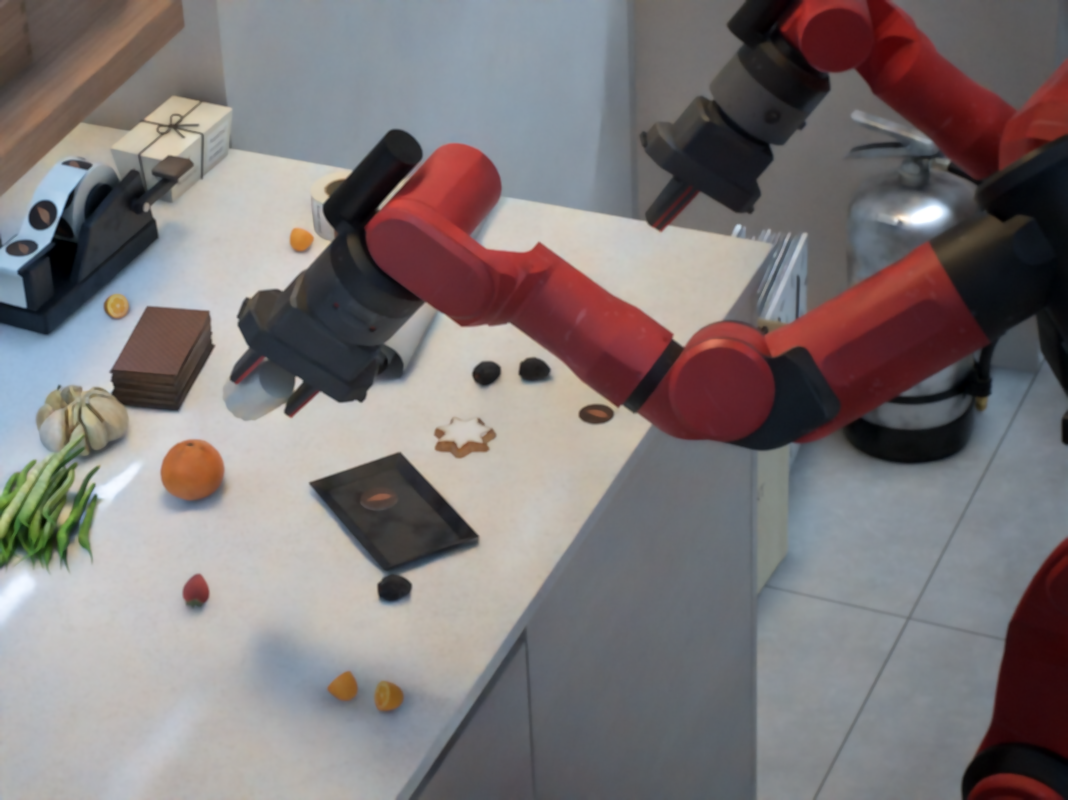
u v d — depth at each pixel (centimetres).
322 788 247.3
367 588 269.1
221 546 276.1
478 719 263.4
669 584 305.8
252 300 248.9
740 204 282.5
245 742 252.9
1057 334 247.3
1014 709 277.5
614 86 445.3
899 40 278.5
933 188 416.5
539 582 267.7
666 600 305.9
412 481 281.4
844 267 455.0
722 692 330.4
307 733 253.2
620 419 287.7
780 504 411.0
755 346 230.7
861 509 425.0
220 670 261.2
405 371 297.7
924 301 226.9
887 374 228.6
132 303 312.6
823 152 446.2
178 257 319.5
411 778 247.8
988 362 425.1
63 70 292.3
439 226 232.0
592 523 276.6
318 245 319.1
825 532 421.3
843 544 418.7
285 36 345.3
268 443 289.3
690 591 312.8
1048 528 417.8
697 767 327.1
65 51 295.7
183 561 274.7
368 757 250.0
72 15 302.1
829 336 229.1
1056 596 263.3
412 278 234.5
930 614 404.4
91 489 282.5
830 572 413.7
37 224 309.3
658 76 452.4
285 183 330.7
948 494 426.3
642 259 311.3
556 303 233.6
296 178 331.4
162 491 284.2
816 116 443.6
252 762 250.7
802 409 228.8
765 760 382.9
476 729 263.5
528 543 272.6
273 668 260.8
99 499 283.9
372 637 263.2
